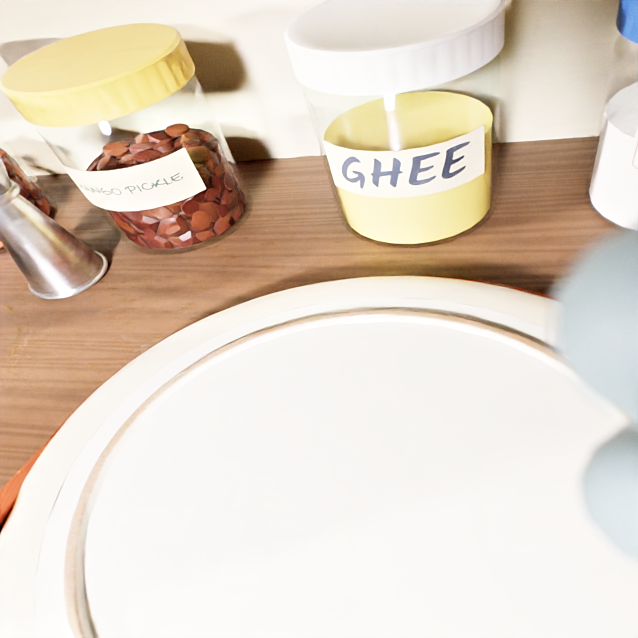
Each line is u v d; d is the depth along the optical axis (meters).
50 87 0.239
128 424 0.214
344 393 0.210
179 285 0.303
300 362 0.224
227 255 0.314
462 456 0.184
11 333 0.301
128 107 0.246
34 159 0.410
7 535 0.197
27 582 0.181
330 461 0.191
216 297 0.291
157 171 0.273
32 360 0.283
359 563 0.167
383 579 0.162
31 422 0.255
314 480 0.188
